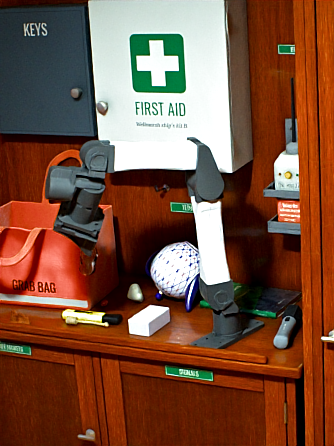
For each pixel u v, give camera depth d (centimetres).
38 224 284.3
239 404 240.9
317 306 224.3
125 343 244.3
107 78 258.1
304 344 228.5
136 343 243.1
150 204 282.0
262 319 256.4
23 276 270.0
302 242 220.6
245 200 271.0
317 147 212.2
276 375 231.6
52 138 286.8
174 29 247.0
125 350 244.7
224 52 244.2
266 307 259.3
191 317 259.7
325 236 218.1
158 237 284.5
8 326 256.1
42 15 266.4
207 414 245.2
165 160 226.4
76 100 271.1
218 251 237.0
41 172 291.9
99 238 270.7
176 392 246.4
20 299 272.0
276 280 275.3
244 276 278.5
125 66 255.1
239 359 233.9
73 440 263.7
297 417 236.6
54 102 273.8
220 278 238.2
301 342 242.4
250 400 239.4
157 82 253.3
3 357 263.3
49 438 266.6
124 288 280.9
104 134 263.8
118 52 254.6
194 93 250.7
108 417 256.0
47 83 272.6
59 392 260.1
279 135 261.4
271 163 264.8
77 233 230.8
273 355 236.4
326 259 219.8
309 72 207.5
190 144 227.2
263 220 270.9
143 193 281.7
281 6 249.8
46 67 271.1
